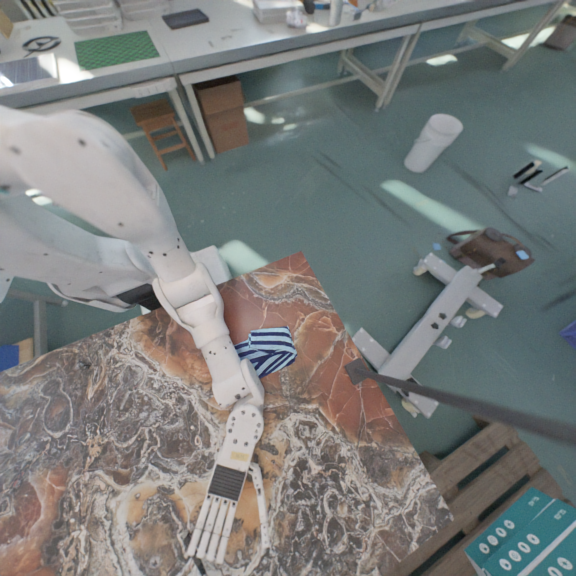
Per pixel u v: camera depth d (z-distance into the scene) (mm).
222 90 1516
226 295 610
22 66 1108
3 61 1123
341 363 541
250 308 596
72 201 232
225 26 1379
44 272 357
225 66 1323
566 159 1981
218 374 407
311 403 504
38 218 309
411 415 1128
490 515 888
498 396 1172
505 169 1912
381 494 440
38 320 1131
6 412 487
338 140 2036
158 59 1192
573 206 1746
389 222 1647
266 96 2317
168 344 553
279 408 499
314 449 469
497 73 2604
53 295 1363
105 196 242
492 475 932
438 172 1881
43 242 305
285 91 2363
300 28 1359
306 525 419
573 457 1067
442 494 903
